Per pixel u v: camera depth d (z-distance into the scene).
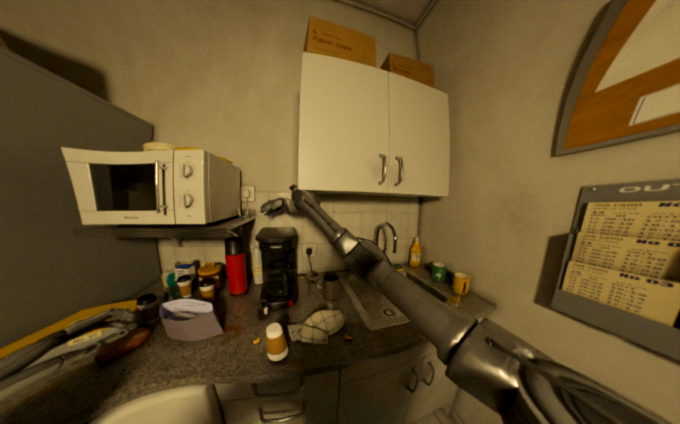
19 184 0.343
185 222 0.451
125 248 0.539
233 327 0.497
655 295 0.296
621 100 0.329
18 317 0.349
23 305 0.351
